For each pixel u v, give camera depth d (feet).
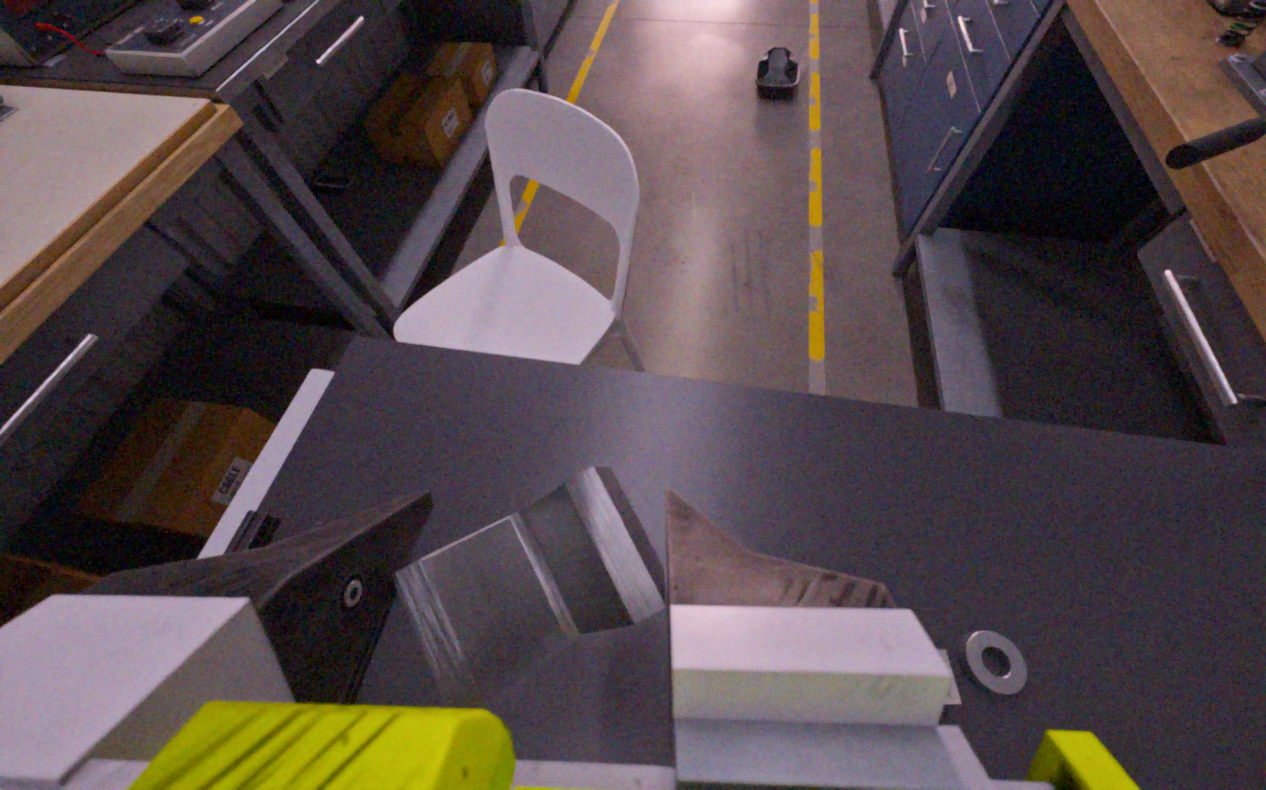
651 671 1.188
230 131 2.833
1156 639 1.174
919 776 0.194
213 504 3.554
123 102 2.744
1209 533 1.293
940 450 1.446
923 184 5.323
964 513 1.349
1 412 2.133
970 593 1.245
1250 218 1.889
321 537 0.348
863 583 0.264
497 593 0.419
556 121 3.085
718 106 7.630
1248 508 1.321
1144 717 1.098
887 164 6.714
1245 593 1.216
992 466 1.414
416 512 0.436
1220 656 1.151
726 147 7.079
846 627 0.226
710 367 5.134
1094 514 1.331
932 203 4.854
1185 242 2.206
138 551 3.735
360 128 6.602
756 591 0.261
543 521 0.434
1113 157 4.435
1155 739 1.077
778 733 0.213
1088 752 0.199
